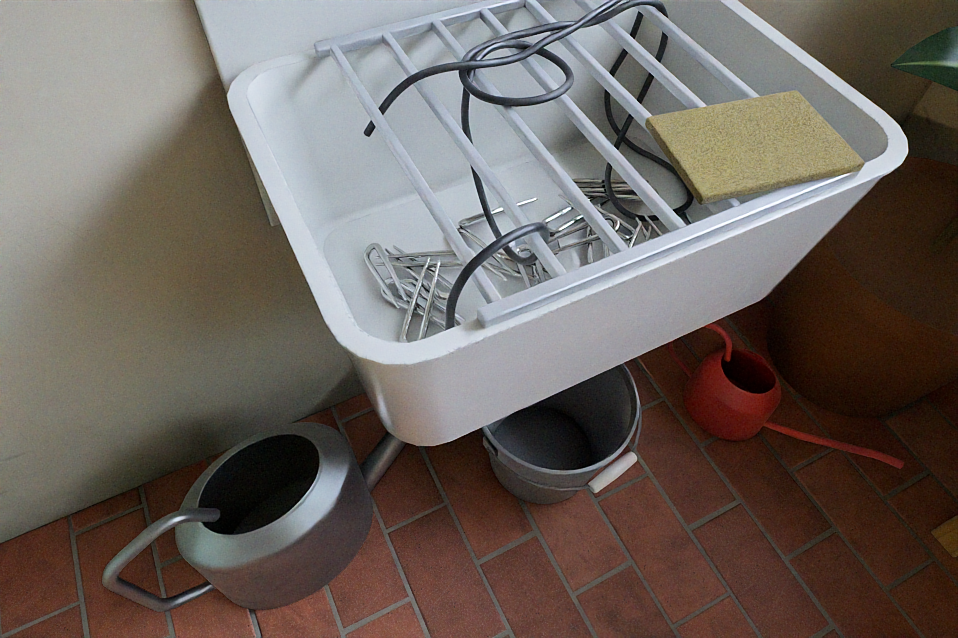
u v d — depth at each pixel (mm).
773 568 977
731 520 1017
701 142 498
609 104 773
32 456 851
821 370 1064
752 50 642
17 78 507
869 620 939
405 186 733
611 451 921
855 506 1036
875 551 996
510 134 752
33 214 598
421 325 627
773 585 963
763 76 640
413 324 644
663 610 940
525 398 578
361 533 949
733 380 1158
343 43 576
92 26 504
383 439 964
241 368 916
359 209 724
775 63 624
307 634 906
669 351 1134
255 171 659
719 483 1053
